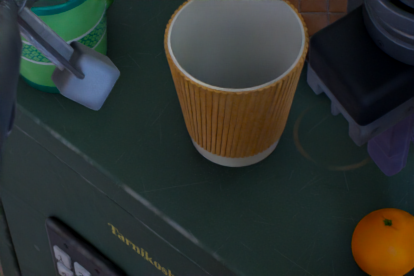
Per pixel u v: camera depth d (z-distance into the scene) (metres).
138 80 1.009
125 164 0.961
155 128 0.979
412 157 0.938
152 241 0.981
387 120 0.617
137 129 0.980
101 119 0.990
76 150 0.975
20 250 1.267
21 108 1.006
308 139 0.957
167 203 0.936
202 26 0.927
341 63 0.595
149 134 0.976
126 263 1.058
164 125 0.980
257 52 0.947
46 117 0.997
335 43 0.600
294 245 0.903
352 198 0.922
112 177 0.956
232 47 0.950
